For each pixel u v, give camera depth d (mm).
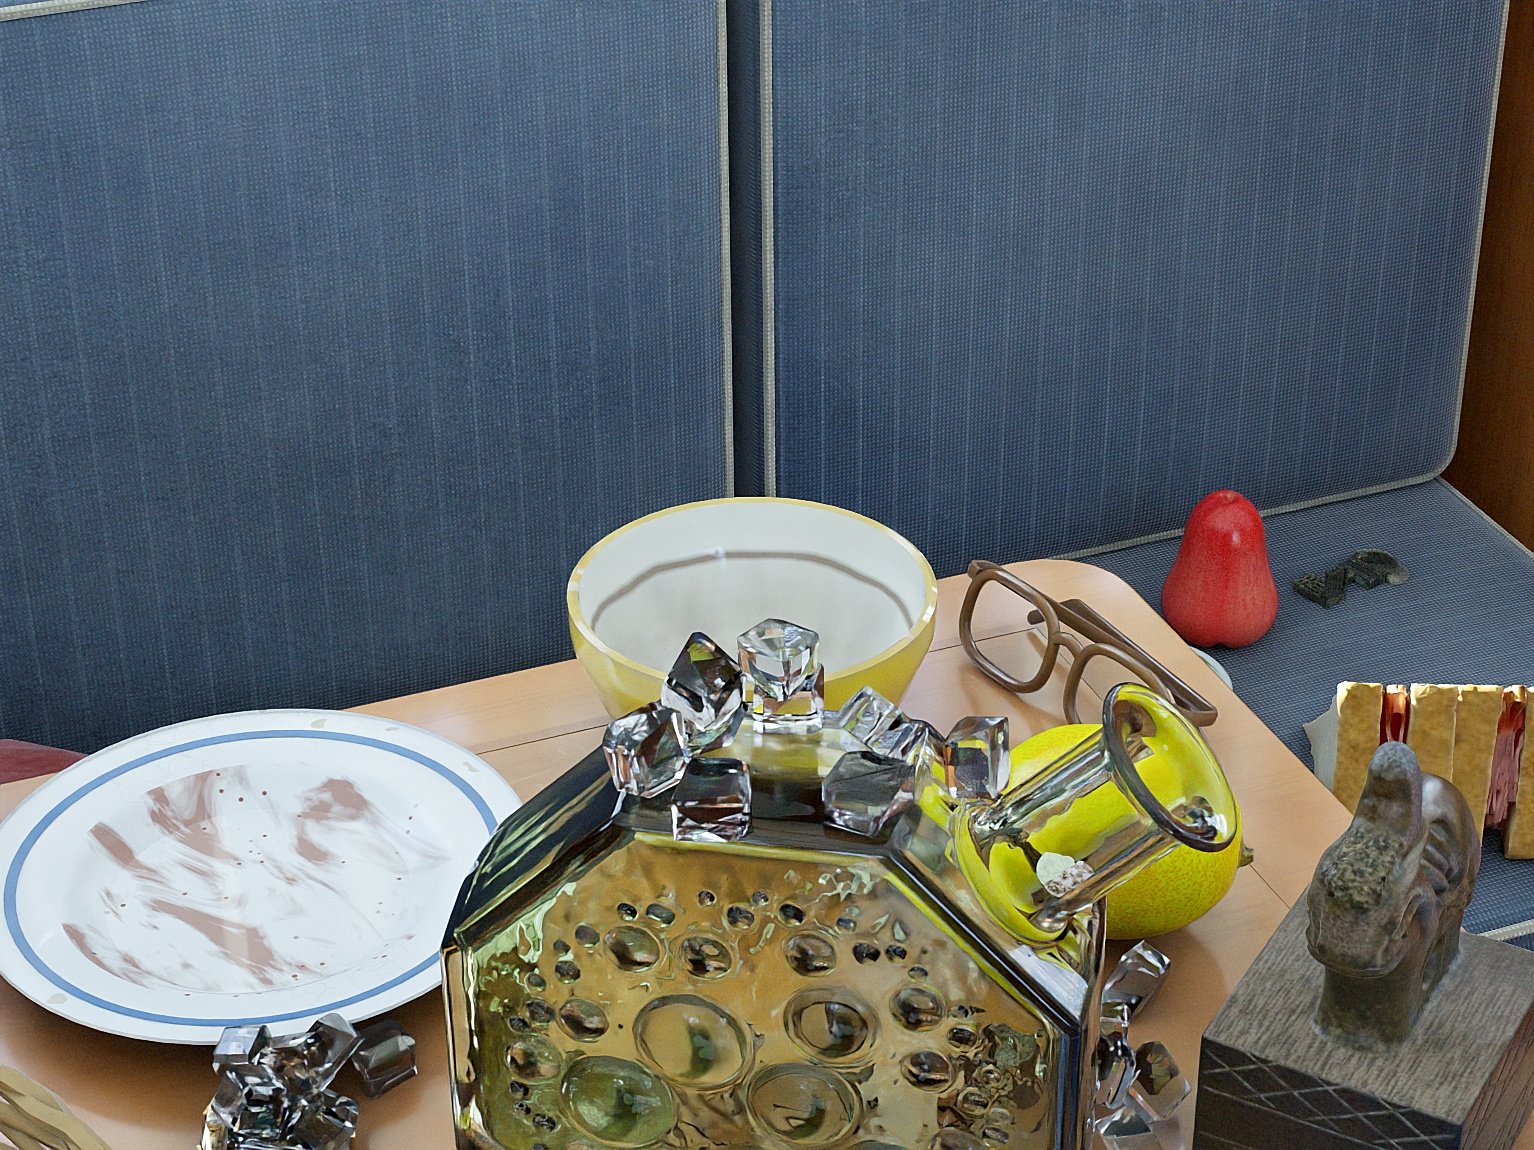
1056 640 1191
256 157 1524
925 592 1143
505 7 1536
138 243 1522
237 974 1061
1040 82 1671
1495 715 1539
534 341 1632
